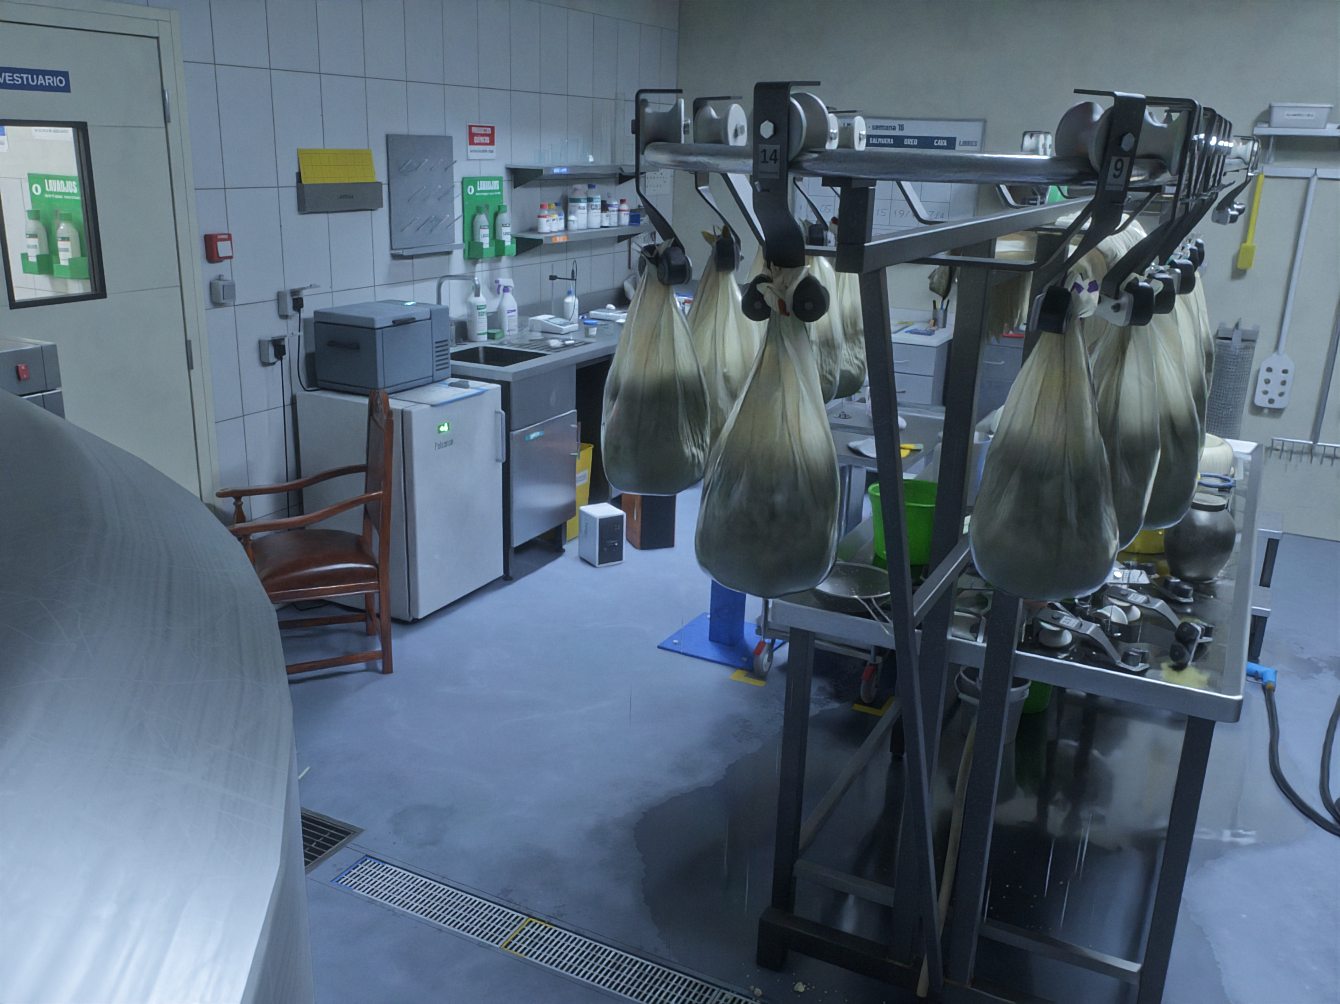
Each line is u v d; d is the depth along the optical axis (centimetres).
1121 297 120.4
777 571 116.1
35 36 329.6
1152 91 563.1
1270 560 449.5
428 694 390.2
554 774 344.0
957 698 399.7
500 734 365.8
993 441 121.3
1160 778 352.7
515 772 344.3
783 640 403.8
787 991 259.1
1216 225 565.4
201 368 400.3
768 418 116.8
